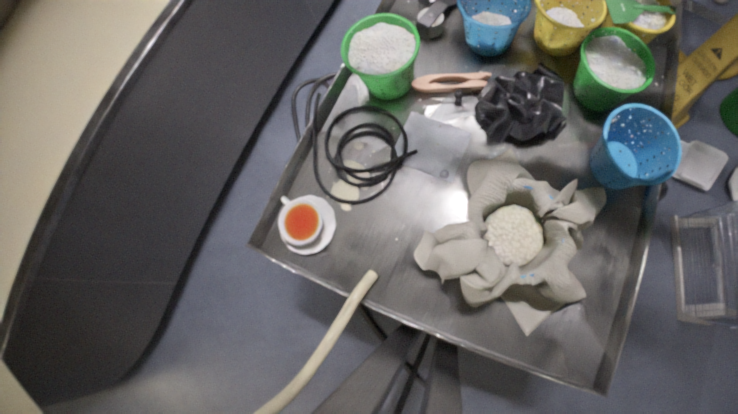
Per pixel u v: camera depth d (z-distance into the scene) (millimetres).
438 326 752
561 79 949
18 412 184
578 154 877
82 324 980
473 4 945
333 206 845
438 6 969
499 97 899
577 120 908
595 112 915
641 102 924
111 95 927
